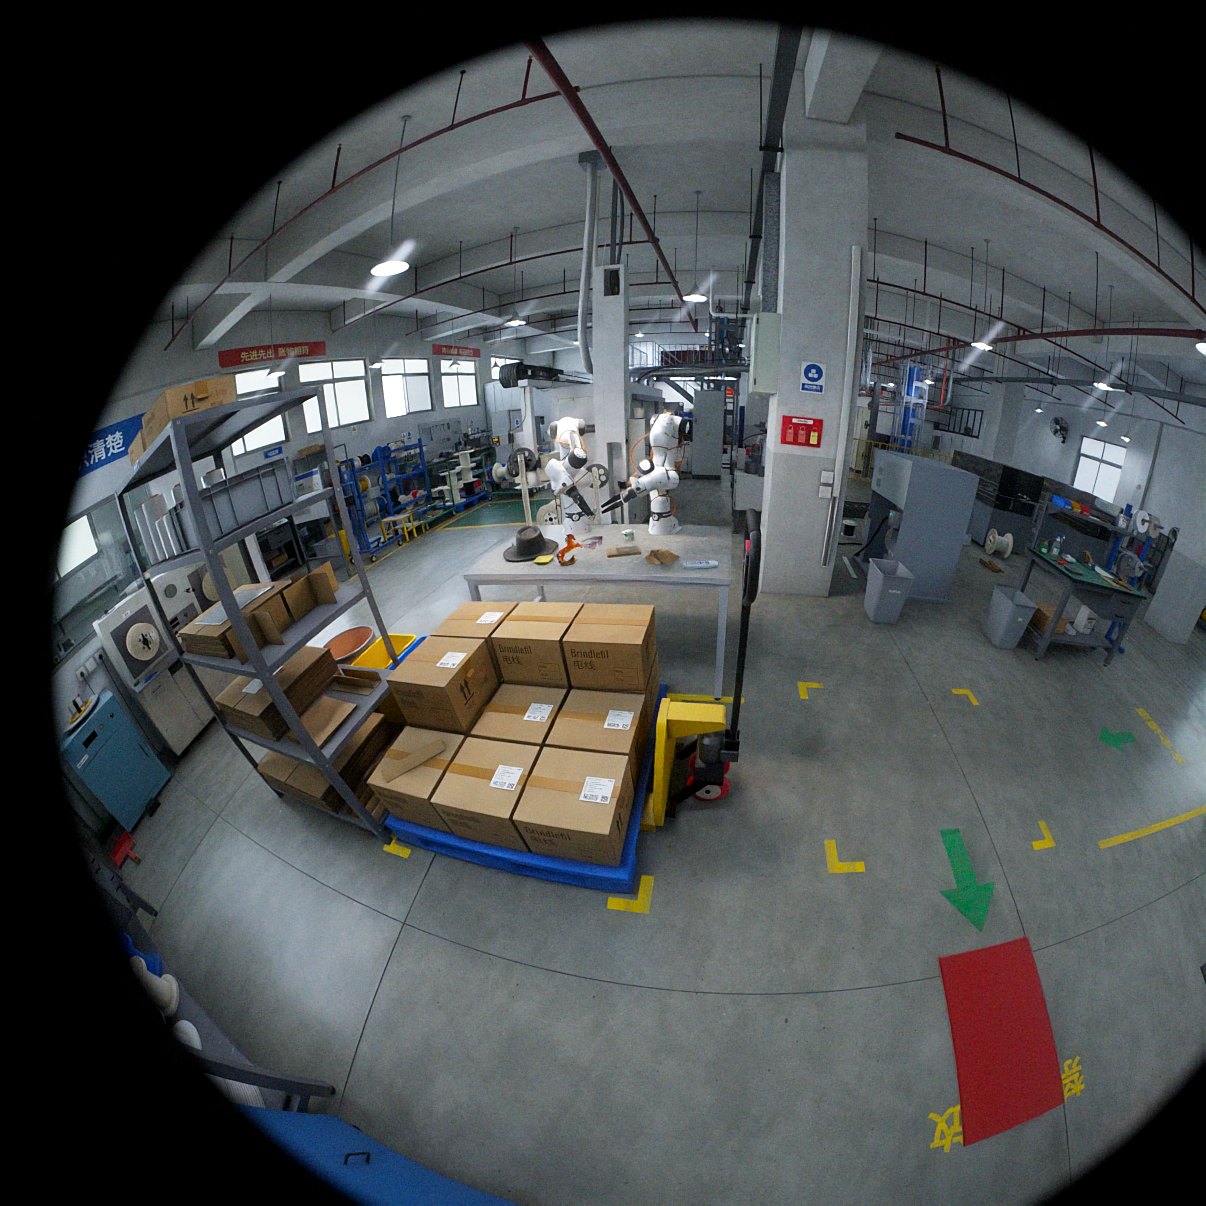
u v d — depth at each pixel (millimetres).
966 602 3505
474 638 1594
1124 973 741
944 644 2828
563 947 1134
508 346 10082
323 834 1301
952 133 888
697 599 3281
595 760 1382
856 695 2315
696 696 2287
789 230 1701
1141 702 2192
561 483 1747
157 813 942
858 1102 678
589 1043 862
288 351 3203
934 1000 928
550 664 1650
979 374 10332
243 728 1089
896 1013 917
